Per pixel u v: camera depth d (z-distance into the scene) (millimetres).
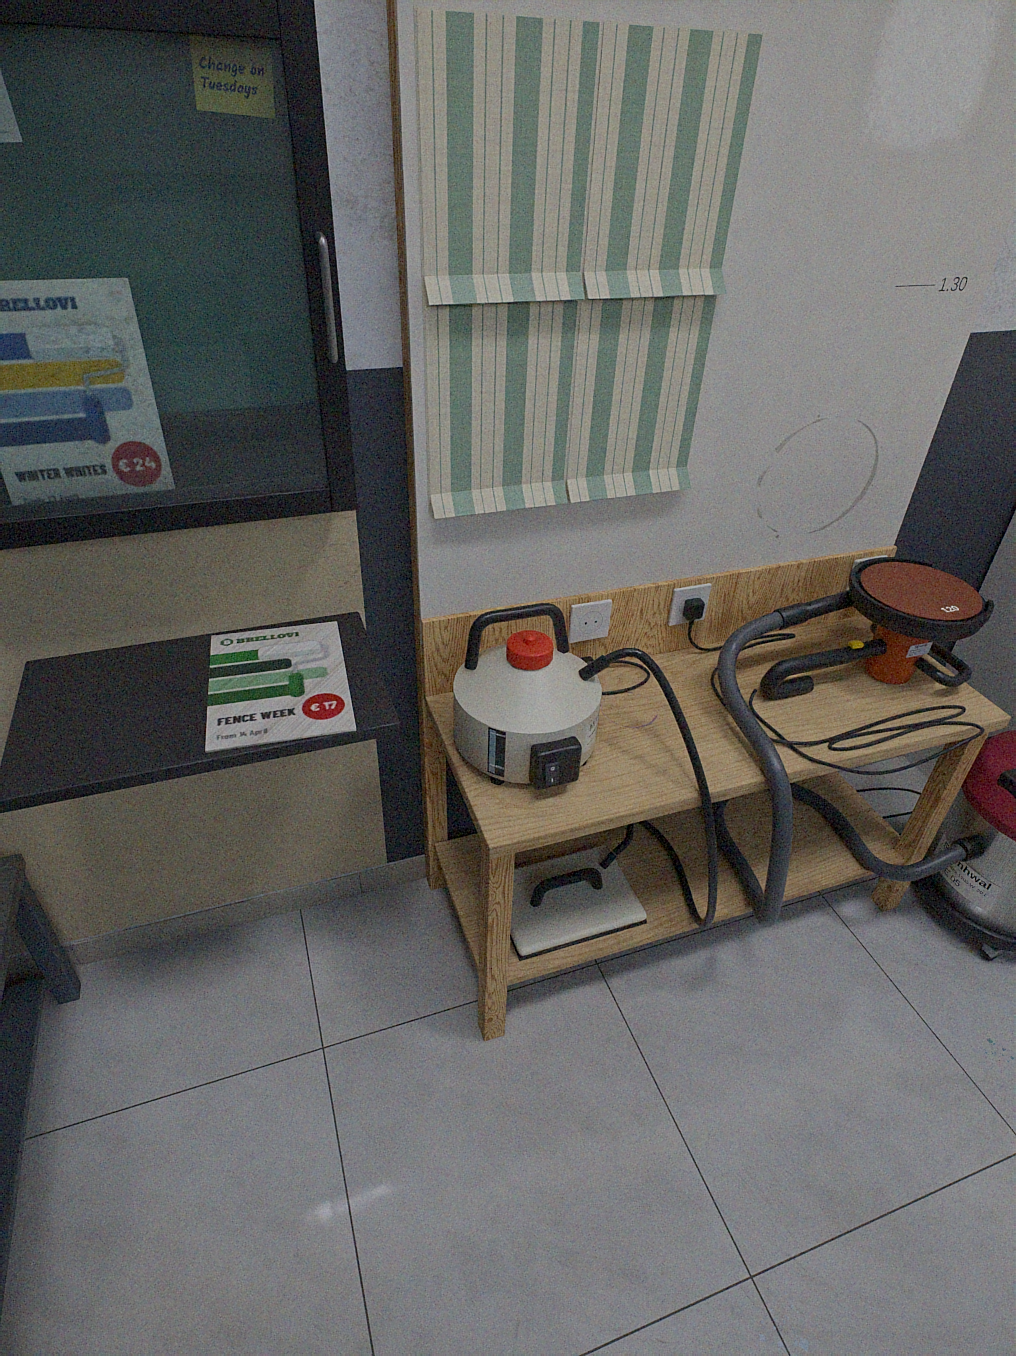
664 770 1339
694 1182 1373
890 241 1276
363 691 1215
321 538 1303
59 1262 1249
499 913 1330
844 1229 1322
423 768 1645
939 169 1233
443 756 1620
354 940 1744
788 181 1163
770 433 1415
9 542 1047
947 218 1287
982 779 1637
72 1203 1316
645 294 1163
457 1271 1257
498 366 1173
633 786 1305
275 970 1678
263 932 1753
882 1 1065
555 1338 1193
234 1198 1330
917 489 1706
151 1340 1175
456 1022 1597
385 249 1089
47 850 1478
